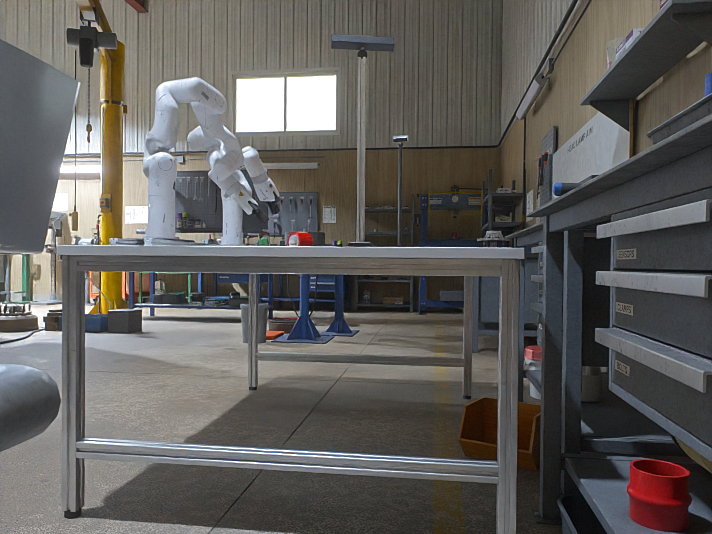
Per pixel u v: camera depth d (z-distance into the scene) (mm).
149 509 1758
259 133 9743
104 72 7599
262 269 1600
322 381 3688
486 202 7312
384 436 2526
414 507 1792
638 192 949
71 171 10105
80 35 6137
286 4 9675
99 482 1969
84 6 5985
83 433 1721
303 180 9647
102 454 1673
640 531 1225
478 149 9231
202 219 7876
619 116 2932
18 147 4603
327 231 9598
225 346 5181
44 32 10313
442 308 9341
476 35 9216
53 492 1880
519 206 7023
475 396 3311
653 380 864
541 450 1729
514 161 7522
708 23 1907
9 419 163
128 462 2167
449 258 1530
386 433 2571
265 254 1588
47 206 5074
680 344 771
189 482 1977
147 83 10046
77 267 1677
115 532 1607
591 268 1909
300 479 2014
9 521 1668
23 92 4599
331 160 9575
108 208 7609
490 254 1505
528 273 4946
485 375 3943
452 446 2395
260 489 1922
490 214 6455
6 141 4472
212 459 1633
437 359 3256
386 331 6455
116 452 1678
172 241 2052
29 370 186
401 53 9407
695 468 1612
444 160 9310
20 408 168
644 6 2844
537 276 2236
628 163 839
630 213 975
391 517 1719
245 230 7790
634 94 2831
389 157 9436
